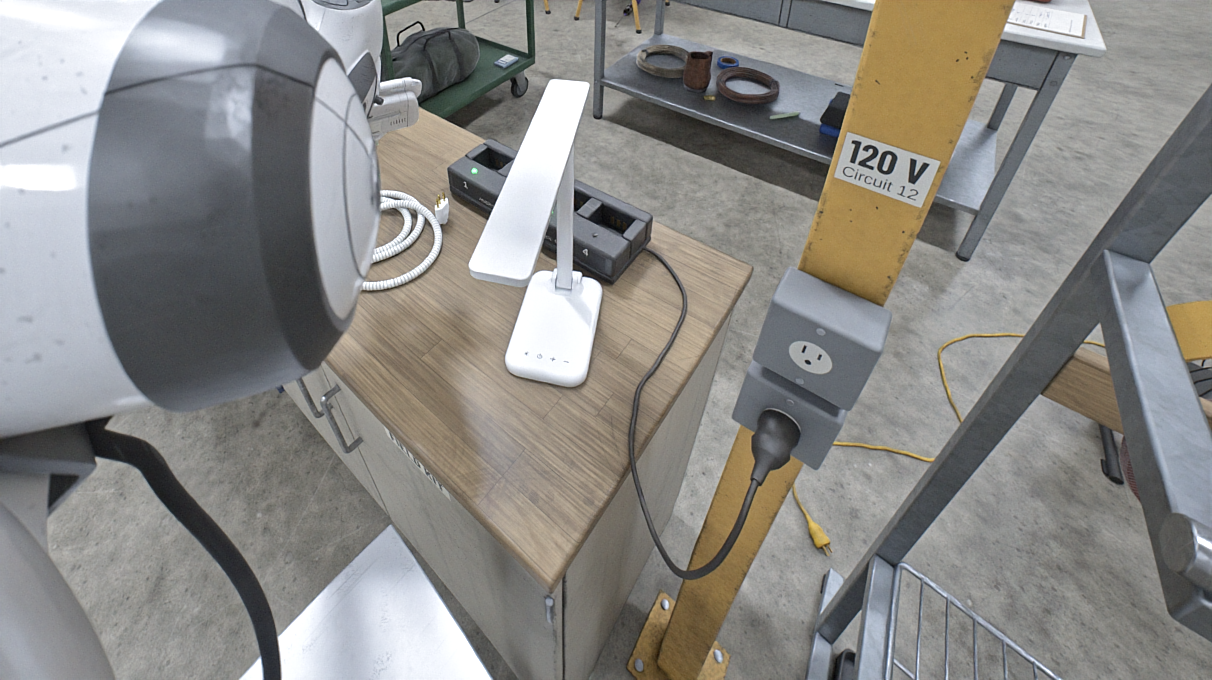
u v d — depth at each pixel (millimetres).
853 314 383
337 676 450
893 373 1508
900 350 1570
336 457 1409
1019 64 1524
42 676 90
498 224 459
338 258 117
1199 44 3159
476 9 4294
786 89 2547
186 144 94
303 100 113
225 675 1033
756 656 1017
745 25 3775
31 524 119
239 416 1515
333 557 1197
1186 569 274
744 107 2436
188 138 95
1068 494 1224
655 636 1044
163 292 90
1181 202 431
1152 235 451
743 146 2569
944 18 296
